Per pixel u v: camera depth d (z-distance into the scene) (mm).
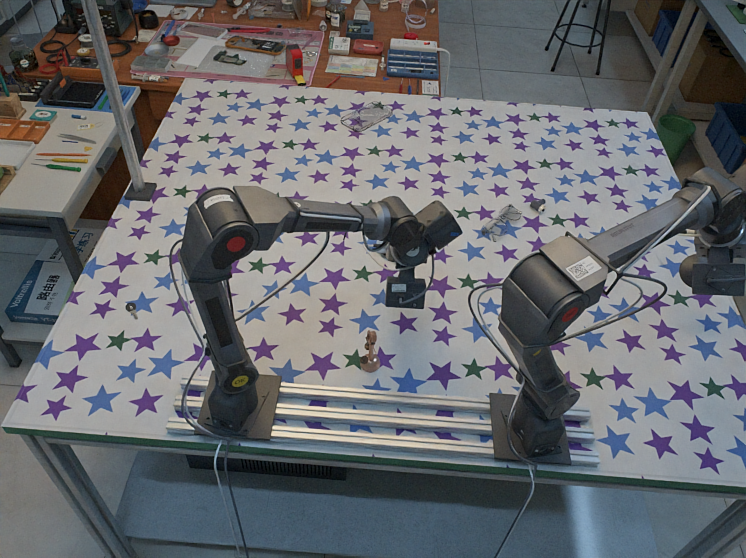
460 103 1842
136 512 1569
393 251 1021
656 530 1836
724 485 1043
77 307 1240
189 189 1510
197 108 1757
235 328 908
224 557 1727
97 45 1216
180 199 1483
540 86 3609
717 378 1193
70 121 1842
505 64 3773
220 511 1581
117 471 1884
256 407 1068
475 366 1186
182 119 1716
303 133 1696
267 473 1650
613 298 1325
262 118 1738
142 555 1721
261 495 1614
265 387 1101
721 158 2844
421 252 990
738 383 1187
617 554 1553
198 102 1779
